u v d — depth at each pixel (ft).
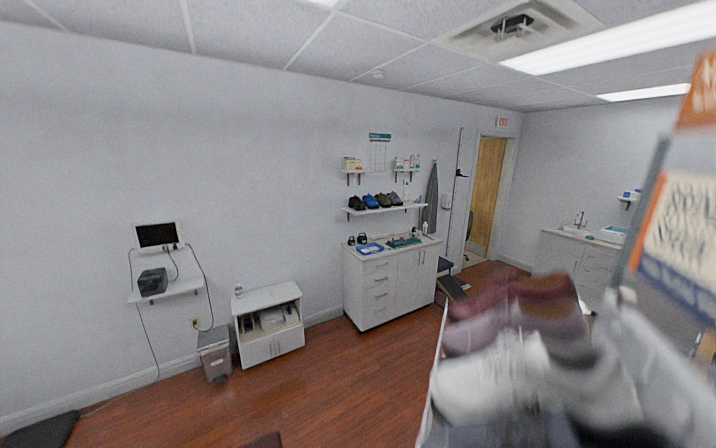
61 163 4.959
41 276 5.216
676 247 1.210
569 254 10.282
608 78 6.694
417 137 9.521
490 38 4.446
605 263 9.327
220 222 6.721
